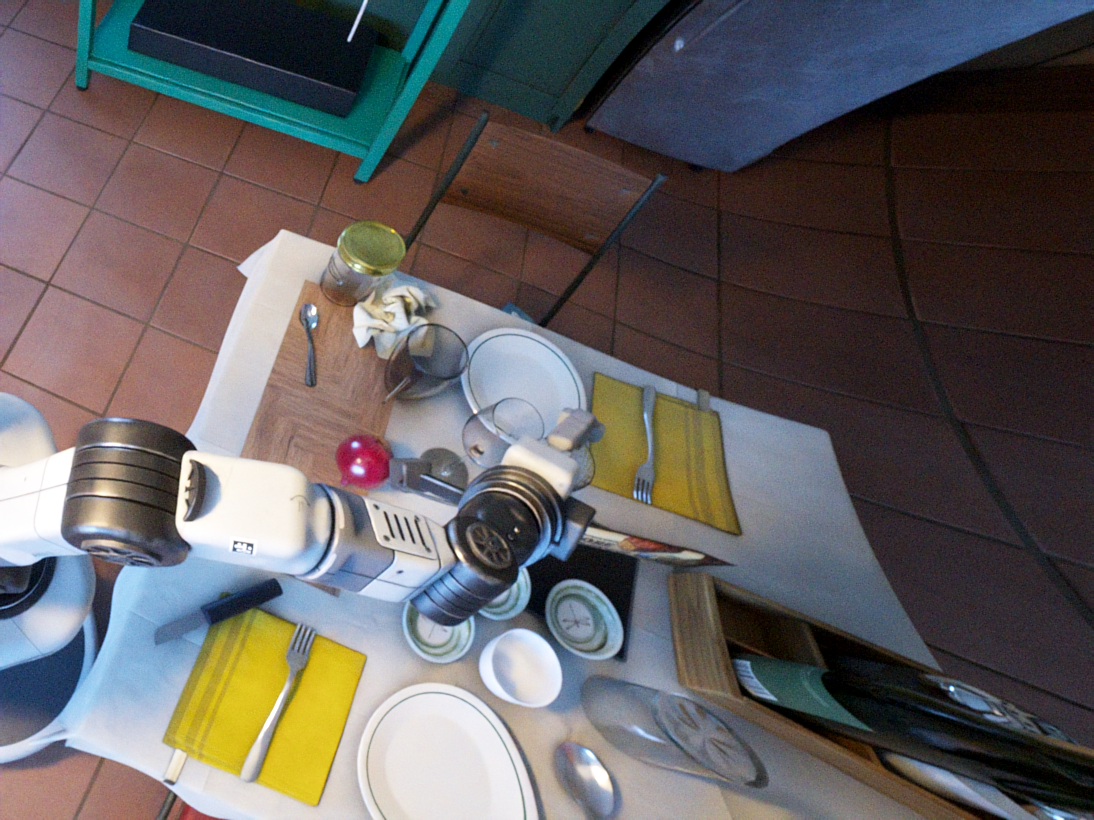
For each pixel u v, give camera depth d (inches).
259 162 88.67
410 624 34.75
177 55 87.52
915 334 77.04
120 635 35.05
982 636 63.59
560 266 81.15
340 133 83.21
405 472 21.30
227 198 85.87
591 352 42.77
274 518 14.80
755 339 76.37
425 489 21.14
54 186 86.73
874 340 76.54
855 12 71.68
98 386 73.48
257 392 41.46
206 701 33.46
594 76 81.96
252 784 31.62
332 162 88.72
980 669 62.47
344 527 15.11
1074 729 61.46
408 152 89.60
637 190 47.59
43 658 53.82
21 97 94.18
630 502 37.99
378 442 36.98
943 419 72.46
